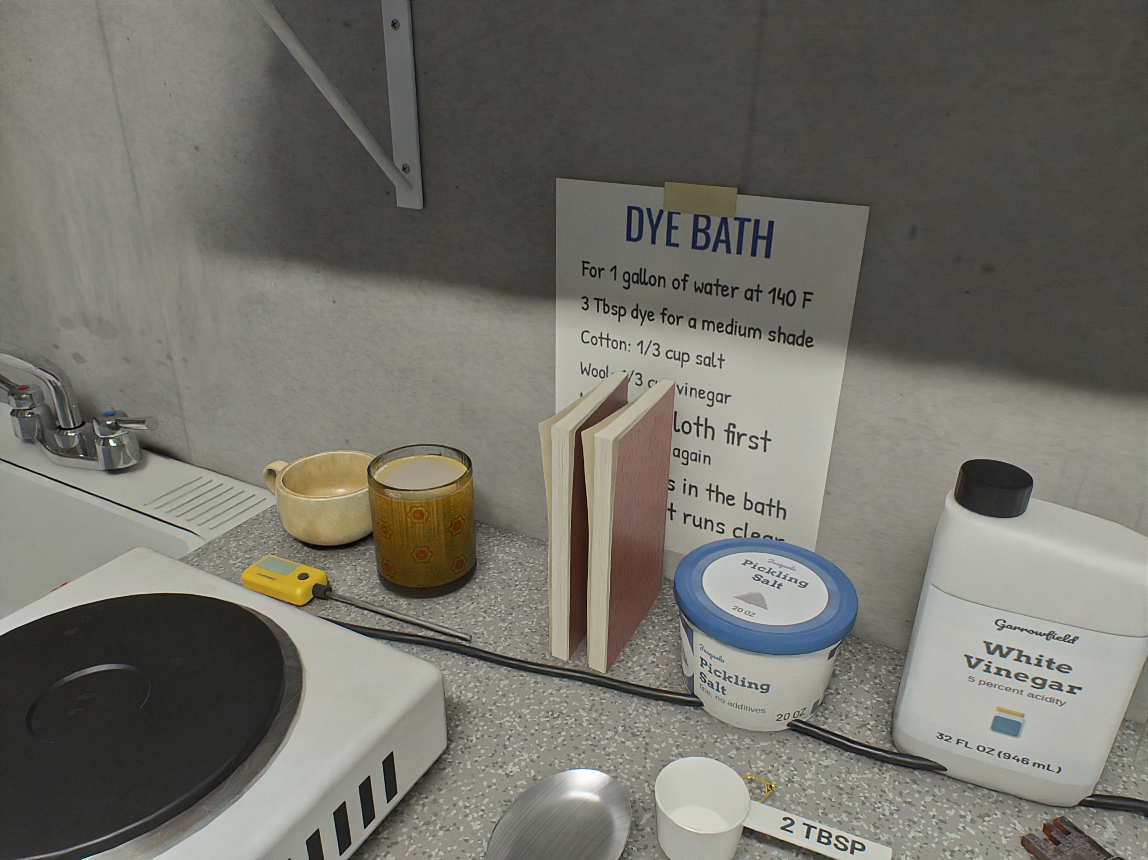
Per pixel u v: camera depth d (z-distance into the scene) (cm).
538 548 71.4
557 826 45.9
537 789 46.6
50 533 91.4
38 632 46.7
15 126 86.7
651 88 53.8
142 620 47.7
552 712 54.0
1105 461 49.3
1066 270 46.6
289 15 65.1
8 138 88.0
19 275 96.8
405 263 68.9
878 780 49.3
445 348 70.2
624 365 62.3
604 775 47.4
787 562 55.8
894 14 45.9
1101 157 43.9
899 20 45.9
